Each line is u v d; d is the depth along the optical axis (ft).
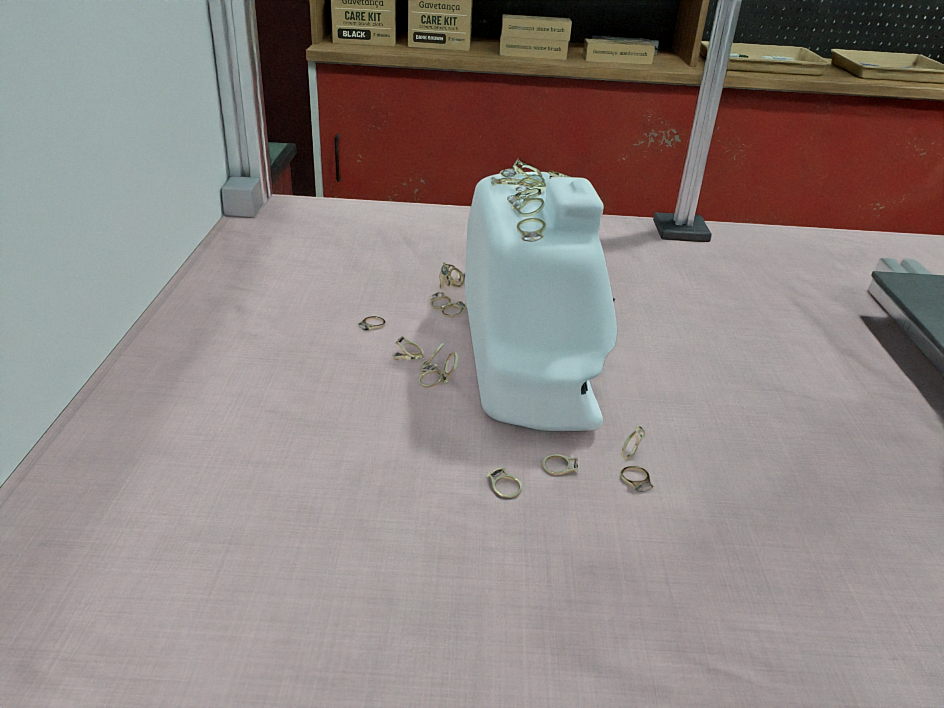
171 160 2.458
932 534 1.691
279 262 2.660
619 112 6.589
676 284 2.680
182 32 2.484
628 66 6.435
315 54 6.335
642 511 1.703
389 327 2.324
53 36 1.755
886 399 2.136
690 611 1.475
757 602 1.503
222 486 1.699
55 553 1.513
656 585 1.526
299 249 2.757
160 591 1.448
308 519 1.628
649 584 1.527
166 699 1.264
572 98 6.537
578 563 1.564
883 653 1.417
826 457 1.902
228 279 2.532
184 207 2.589
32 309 1.737
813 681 1.359
